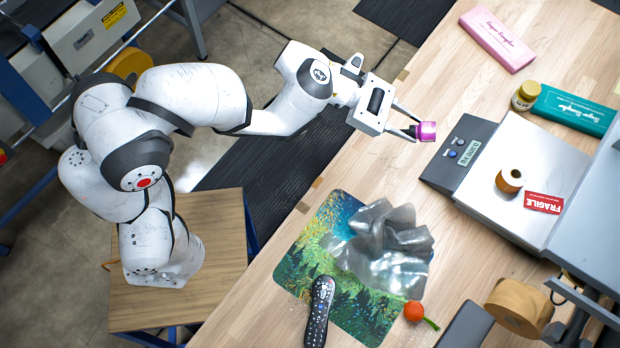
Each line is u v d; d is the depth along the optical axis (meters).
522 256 1.358
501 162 1.355
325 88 1.036
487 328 0.876
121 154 0.784
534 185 1.332
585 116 1.498
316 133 2.504
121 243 1.074
